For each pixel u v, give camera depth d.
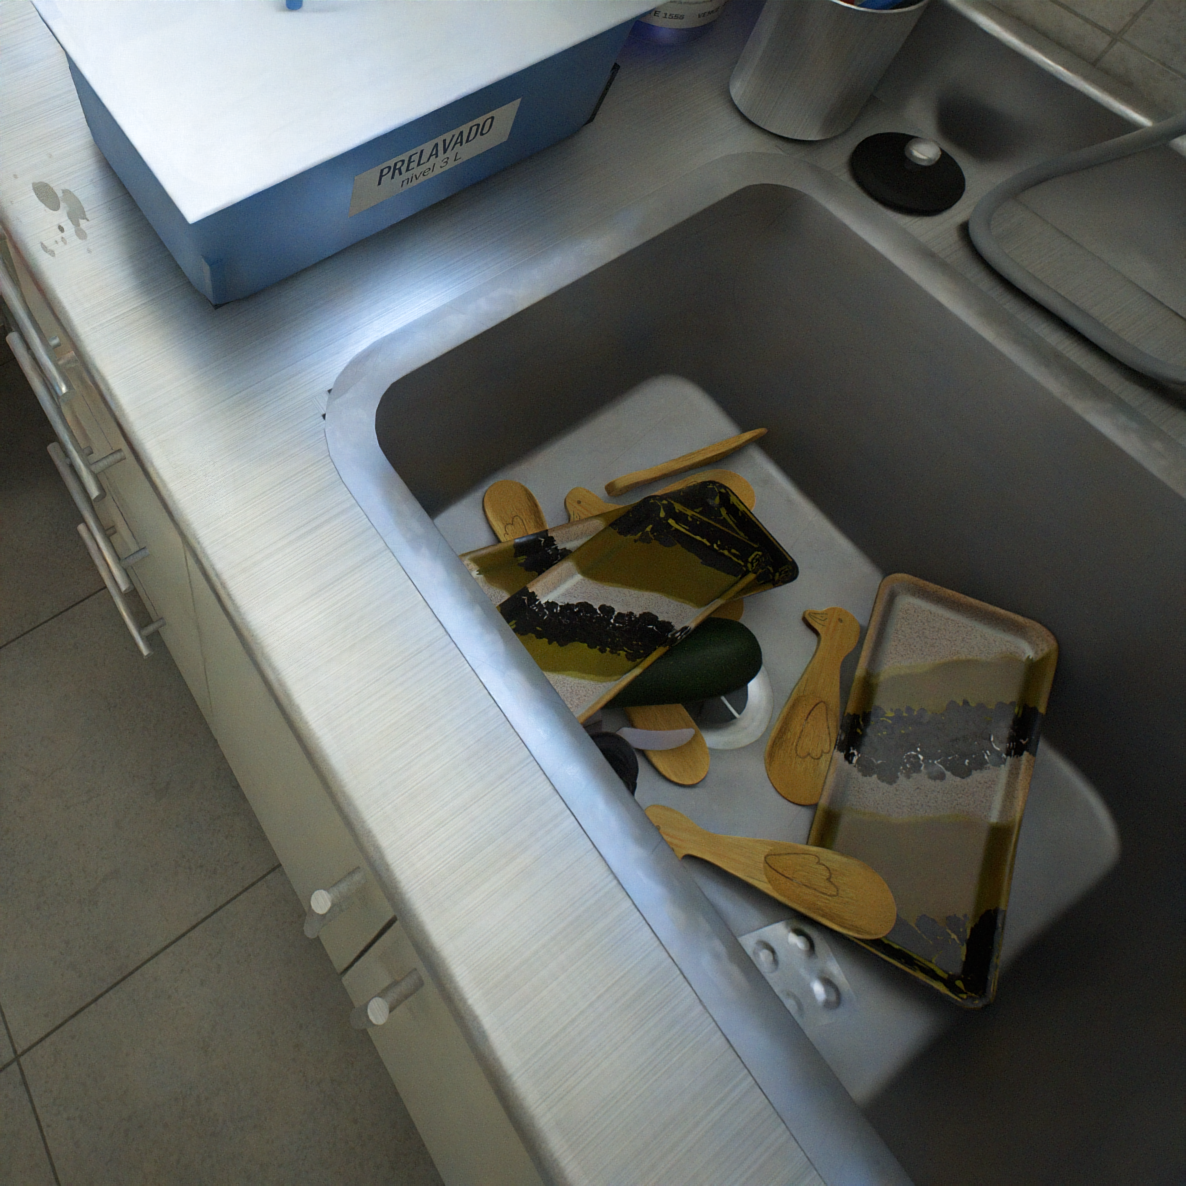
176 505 0.560
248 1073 1.132
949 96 0.694
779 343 0.760
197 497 0.562
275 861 1.245
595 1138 0.409
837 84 0.671
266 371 0.608
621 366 0.802
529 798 0.476
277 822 1.004
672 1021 0.430
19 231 0.670
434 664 0.510
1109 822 0.673
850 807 0.660
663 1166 0.405
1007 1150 0.486
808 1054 0.423
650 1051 0.424
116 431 0.813
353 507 0.558
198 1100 1.120
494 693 0.501
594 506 0.779
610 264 0.657
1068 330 0.626
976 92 0.678
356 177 0.593
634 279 0.696
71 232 0.669
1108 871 0.656
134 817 1.273
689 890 0.454
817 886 0.636
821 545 0.778
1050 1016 0.557
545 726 0.492
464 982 0.436
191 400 0.597
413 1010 0.713
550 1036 0.426
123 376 0.606
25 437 1.574
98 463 0.825
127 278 0.648
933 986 0.599
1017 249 0.661
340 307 0.635
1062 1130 0.475
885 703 0.682
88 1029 1.154
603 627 0.679
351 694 0.502
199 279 0.619
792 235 0.711
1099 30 0.636
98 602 1.426
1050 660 0.656
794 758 0.691
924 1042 0.607
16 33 0.781
